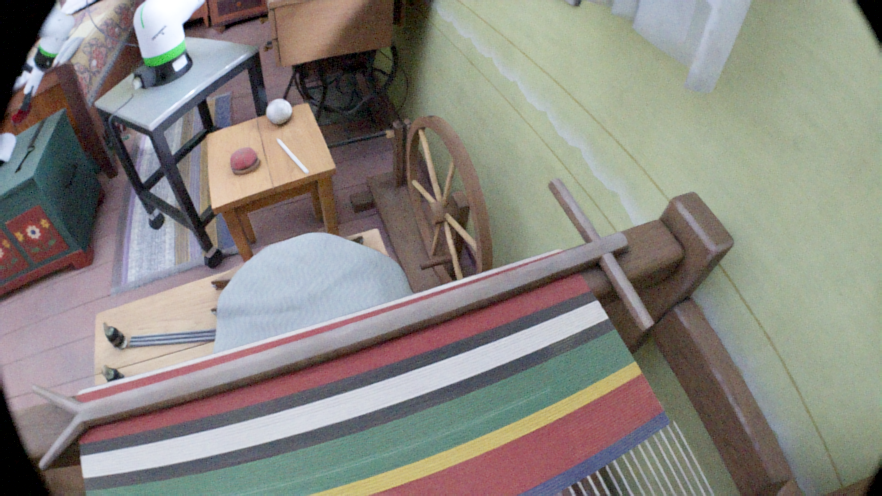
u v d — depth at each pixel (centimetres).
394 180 144.0
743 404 40.3
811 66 29.1
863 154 26.4
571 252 38.2
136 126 81.4
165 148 86.0
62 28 71.3
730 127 43.3
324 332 32.9
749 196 43.6
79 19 150.2
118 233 128.8
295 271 65.2
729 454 41.4
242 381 28.2
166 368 29.2
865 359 29.4
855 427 30.3
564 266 37.3
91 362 97.3
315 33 101.1
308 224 141.2
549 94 77.7
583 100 69.1
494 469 27.8
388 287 67.1
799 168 35.3
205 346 58.4
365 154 165.2
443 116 131.3
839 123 28.3
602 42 59.5
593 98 66.5
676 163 54.2
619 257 41.2
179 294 63.0
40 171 84.6
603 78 62.5
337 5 97.1
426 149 98.5
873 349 28.3
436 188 99.4
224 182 89.1
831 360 34.6
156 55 81.7
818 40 26.8
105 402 23.8
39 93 93.9
